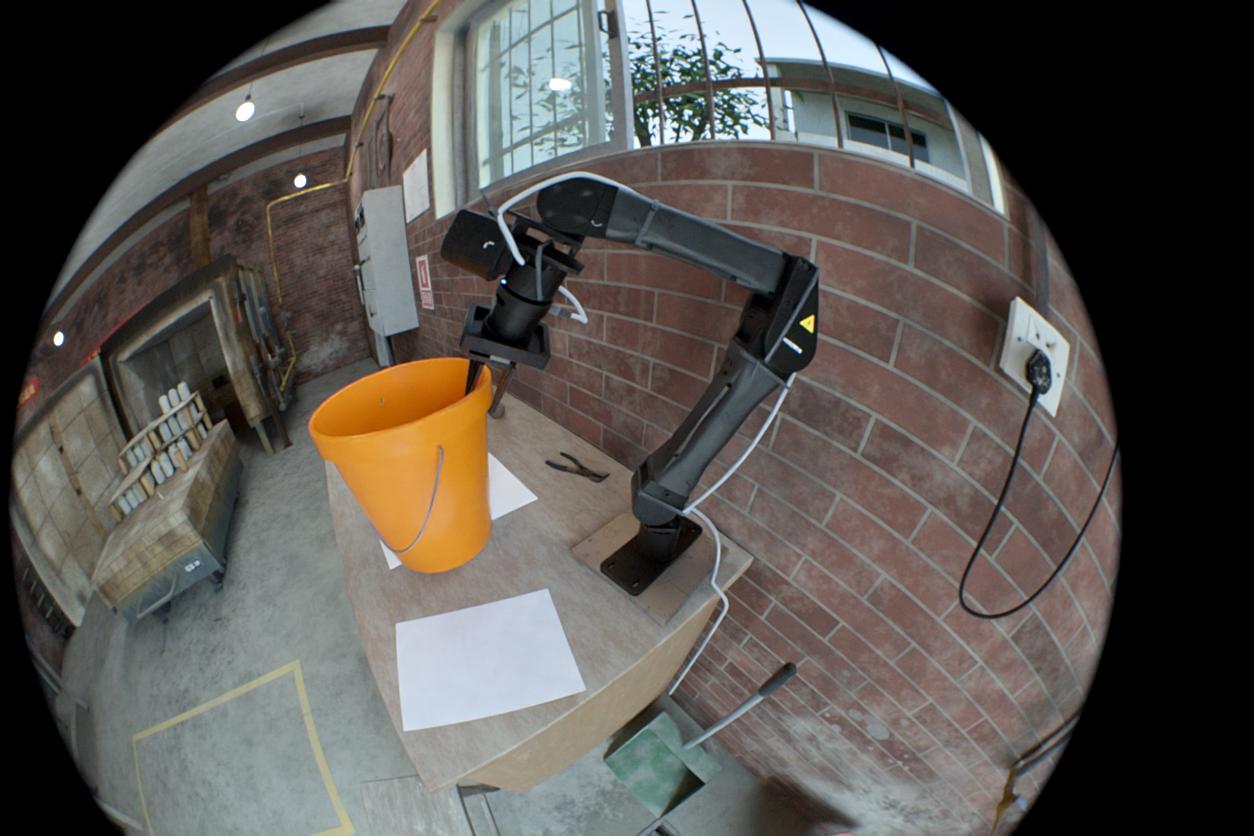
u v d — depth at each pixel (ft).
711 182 1.002
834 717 1.554
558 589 1.686
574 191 0.746
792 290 0.781
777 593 1.758
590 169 1.418
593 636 1.484
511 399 3.393
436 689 1.280
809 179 0.669
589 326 2.158
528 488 2.292
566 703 1.250
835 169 0.551
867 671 1.295
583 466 2.405
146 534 2.569
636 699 2.455
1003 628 0.522
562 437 2.781
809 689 1.712
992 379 0.454
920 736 0.931
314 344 12.587
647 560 1.697
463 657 1.404
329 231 9.825
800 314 0.824
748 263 0.798
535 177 1.760
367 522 2.073
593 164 1.380
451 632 1.499
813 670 1.653
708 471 1.887
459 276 3.391
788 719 1.947
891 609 1.122
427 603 1.619
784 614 1.755
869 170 0.439
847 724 1.459
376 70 2.260
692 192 1.105
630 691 2.053
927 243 0.445
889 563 1.098
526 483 2.334
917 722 0.966
